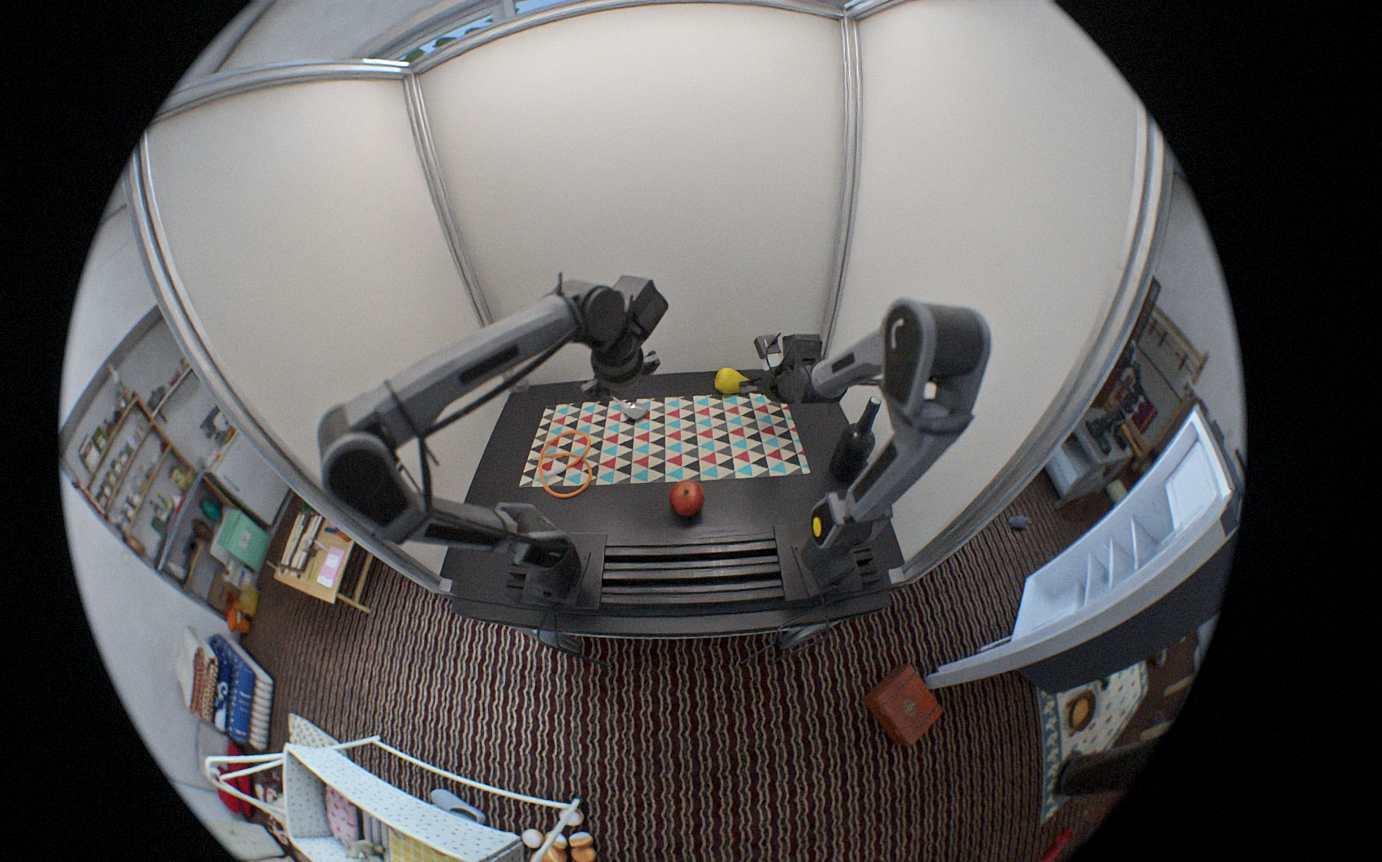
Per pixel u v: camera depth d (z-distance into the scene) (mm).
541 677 1113
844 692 931
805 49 298
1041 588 831
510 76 357
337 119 204
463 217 584
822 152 468
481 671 1121
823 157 476
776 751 828
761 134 461
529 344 289
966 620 962
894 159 348
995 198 189
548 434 811
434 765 777
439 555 581
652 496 662
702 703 1007
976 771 449
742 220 607
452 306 654
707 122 454
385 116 299
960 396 212
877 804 547
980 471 312
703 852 558
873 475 296
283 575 1092
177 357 762
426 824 345
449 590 521
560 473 724
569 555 485
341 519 333
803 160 489
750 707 970
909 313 191
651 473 699
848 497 353
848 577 459
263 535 1521
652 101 424
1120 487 854
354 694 938
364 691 964
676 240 651
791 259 663
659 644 1191
